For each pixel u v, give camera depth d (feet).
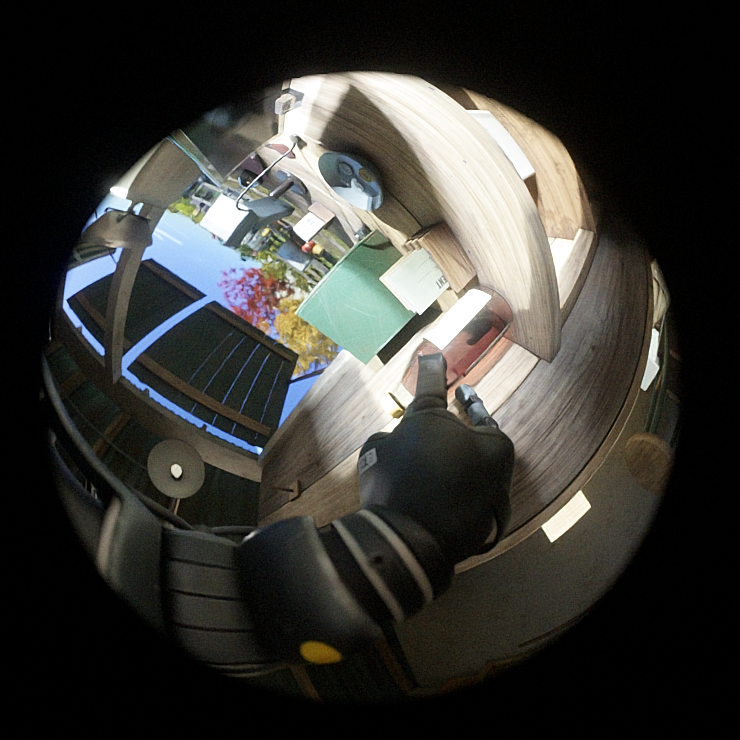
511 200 0.175
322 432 1.893
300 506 1.507
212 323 3.637
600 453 0.248
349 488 1.210
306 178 0.587
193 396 2.443
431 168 0.236
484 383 0.867
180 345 2.618
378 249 0.972
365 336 1.327
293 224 12.010
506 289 0.536
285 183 0.634
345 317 1.209
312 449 1.874
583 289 0.424
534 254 0.274
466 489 0.182
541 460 0.474
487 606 0.844
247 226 0.661
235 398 3.264
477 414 0.482
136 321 1.669
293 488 1.689
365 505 0.265
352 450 1.407
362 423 1.488
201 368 2.889
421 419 0.251
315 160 0.380
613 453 0.686
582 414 0.381
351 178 0.460
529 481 0.475
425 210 0.471
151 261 2.071
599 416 0.301
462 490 0.180
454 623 0.884
